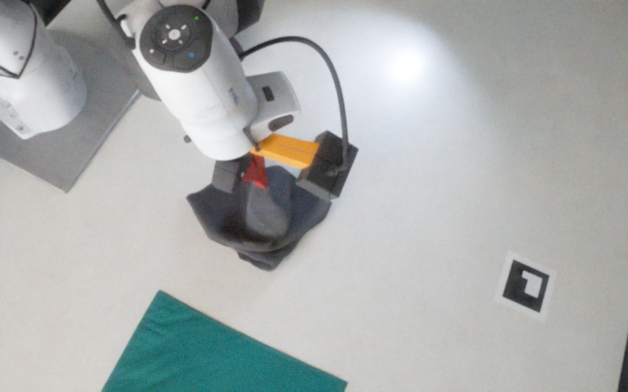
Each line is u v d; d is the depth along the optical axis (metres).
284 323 0.751
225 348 0.727
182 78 0.425
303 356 0.731
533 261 0.823
